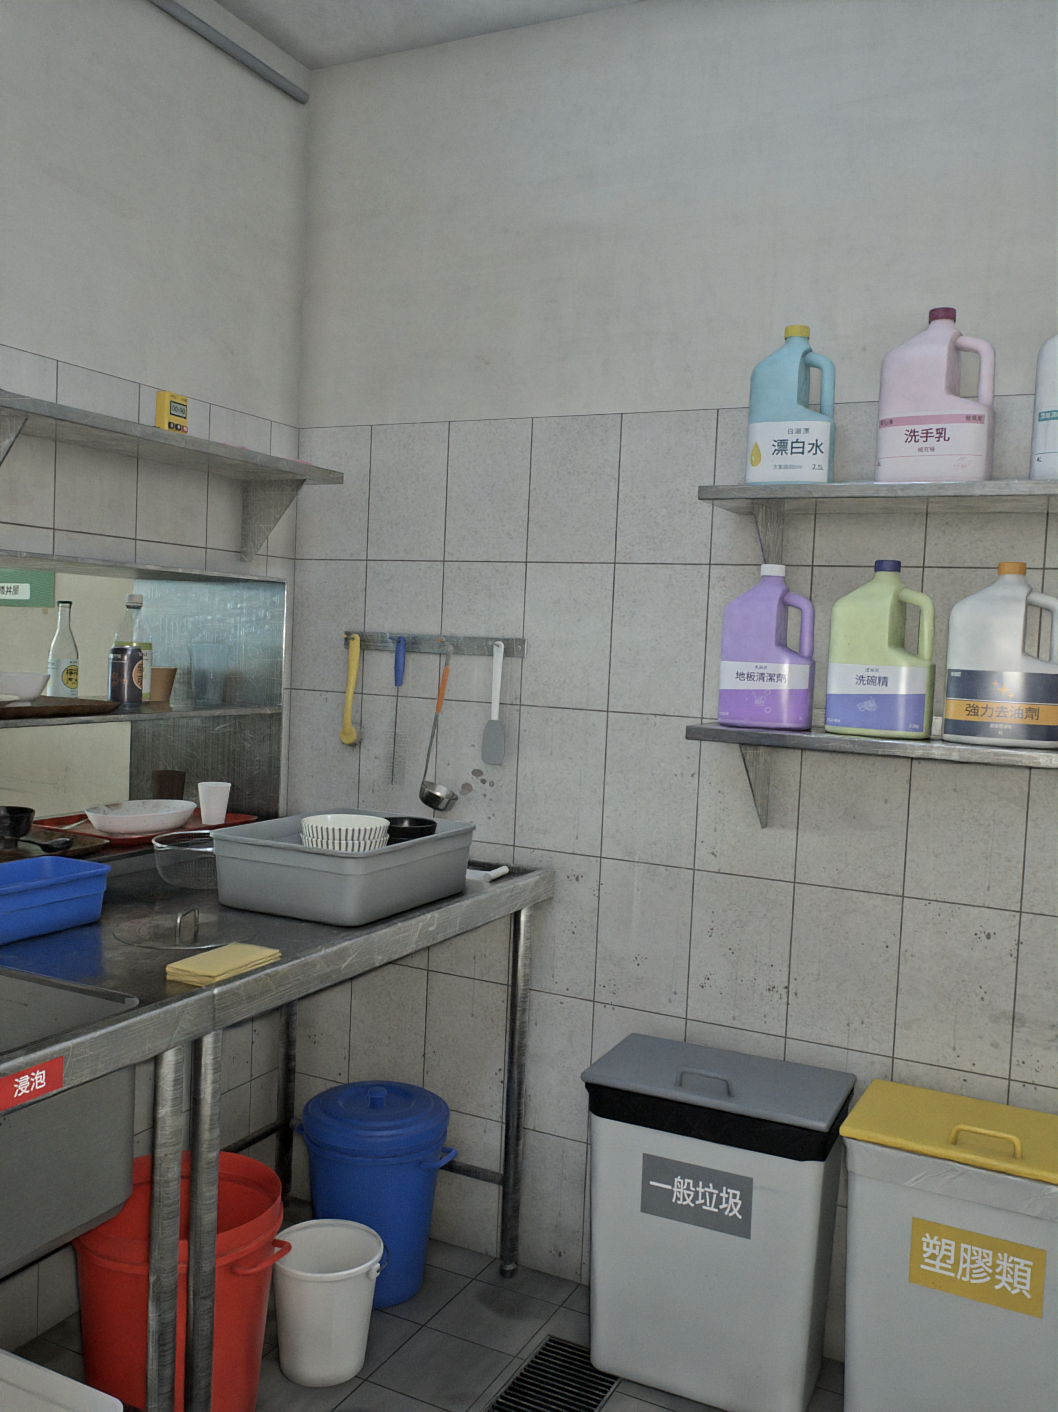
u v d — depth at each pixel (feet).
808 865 7.513
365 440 8.876
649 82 7.813
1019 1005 6.991
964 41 6.957
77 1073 4.537
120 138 7.405
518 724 8.387
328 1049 9.202
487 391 8.412
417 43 8.503
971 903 7.091
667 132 7.770
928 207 7.074
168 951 5.953
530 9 7.976
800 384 6.910
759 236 7.525
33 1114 4.626
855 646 6.752
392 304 8.735
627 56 7.875
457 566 8.564
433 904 7.241
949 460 6.475
